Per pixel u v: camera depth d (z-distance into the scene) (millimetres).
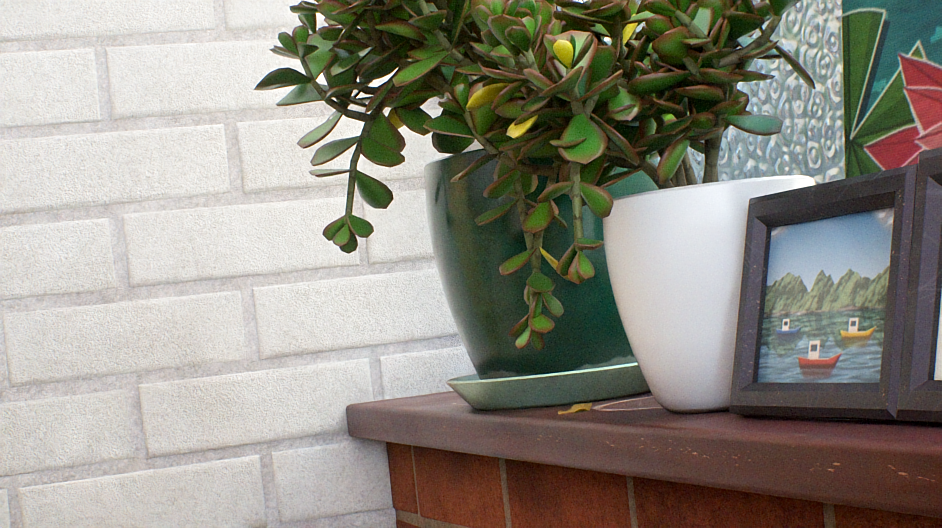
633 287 892
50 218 1388
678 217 868
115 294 1401
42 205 1384
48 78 1393
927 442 621
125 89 1415
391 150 1152
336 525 1450
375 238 1479
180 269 1419
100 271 1397
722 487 781
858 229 760
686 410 897
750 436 750
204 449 1414
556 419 983
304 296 1453
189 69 1435
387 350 1478
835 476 680
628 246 890
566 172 854
